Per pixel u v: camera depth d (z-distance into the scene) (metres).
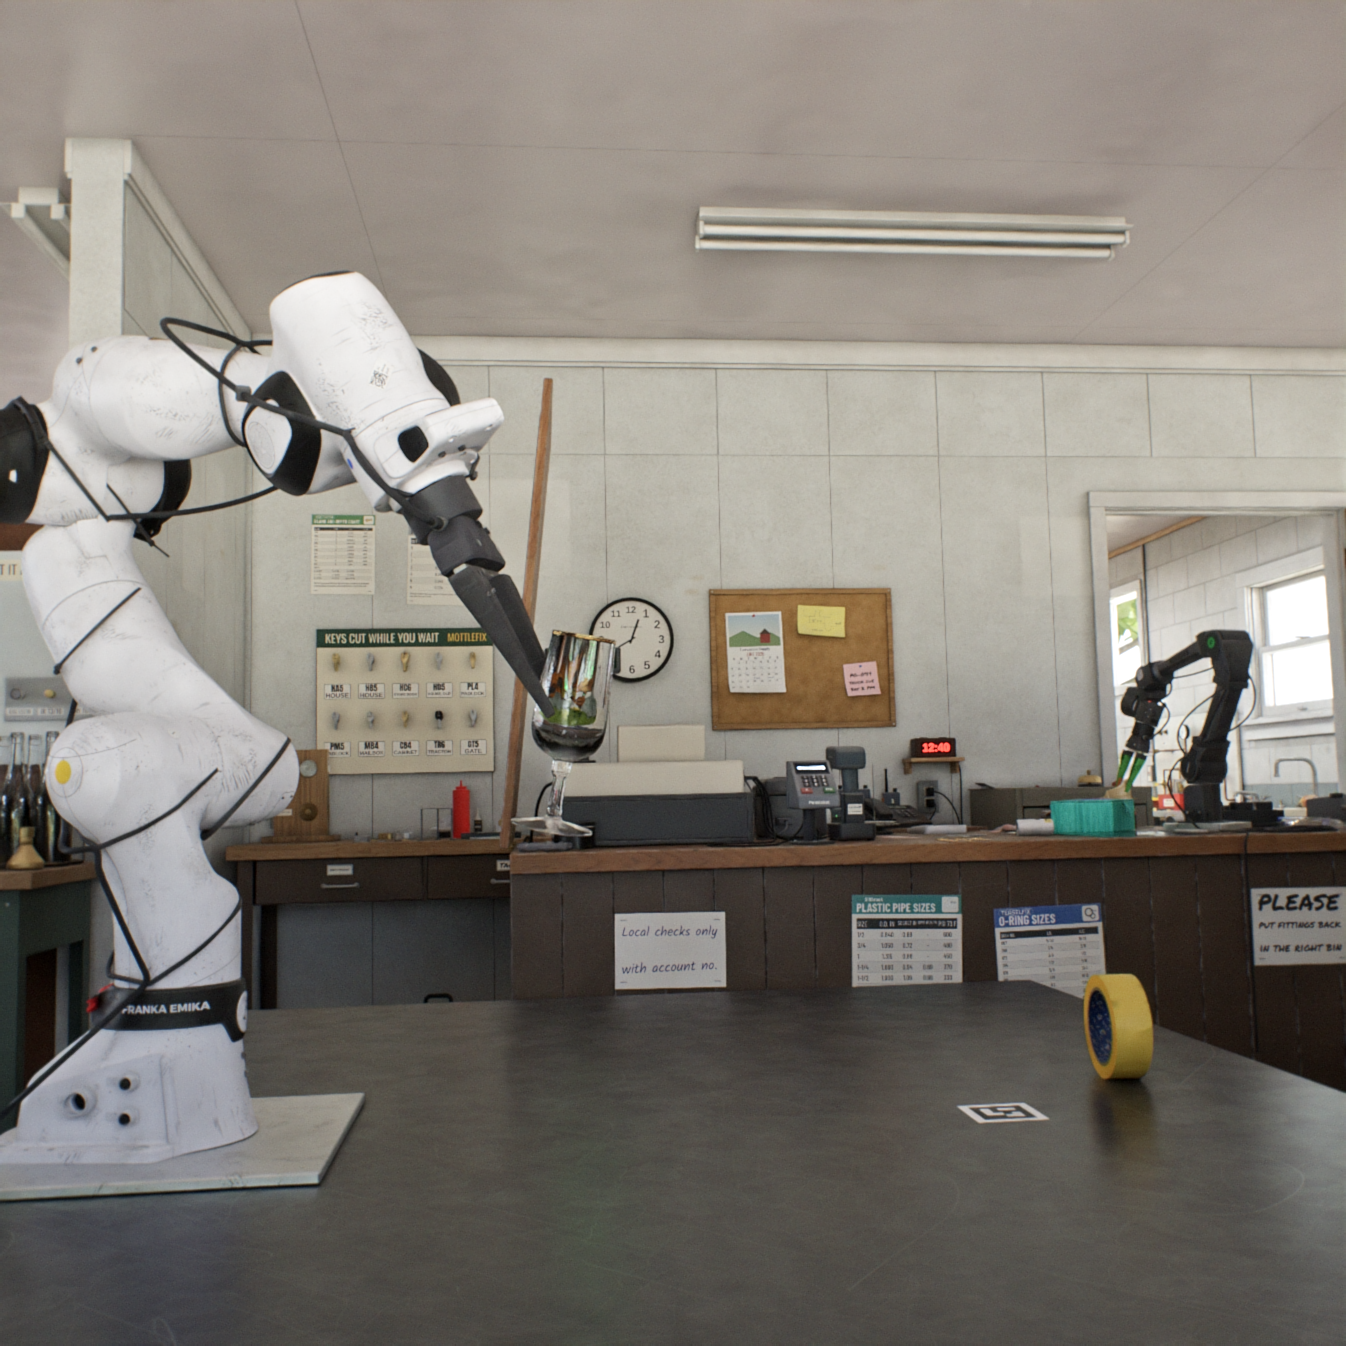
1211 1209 0.987
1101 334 4.889
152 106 3.153
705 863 2.537
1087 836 2.721
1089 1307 0.806
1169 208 3.835
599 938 2.529
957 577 4.876
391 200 3.673
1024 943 2.611
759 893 2.568
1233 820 3.057
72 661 1.266
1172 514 5.020
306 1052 1.696
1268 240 4.077
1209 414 5.034
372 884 4.142
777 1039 1.713
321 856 4.114
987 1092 1.386
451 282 4.262
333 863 4.135
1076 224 3.816
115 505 1.320
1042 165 3.553
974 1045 1.643
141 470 1.325
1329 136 3.429
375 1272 0.894
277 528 4.637
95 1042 1.194
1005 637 4.873
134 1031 1.190
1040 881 2.627
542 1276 0.880
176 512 1.324
